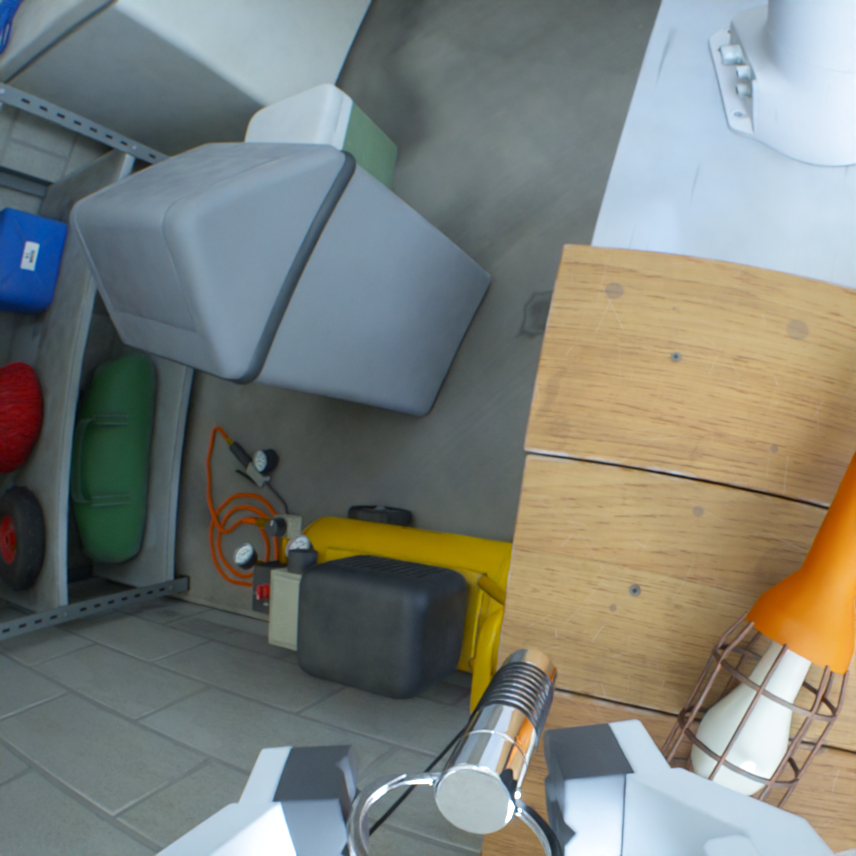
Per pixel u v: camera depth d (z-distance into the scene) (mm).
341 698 1118
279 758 79
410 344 1043
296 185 544
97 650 1047
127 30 453
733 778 354
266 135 834
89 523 1193
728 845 66
